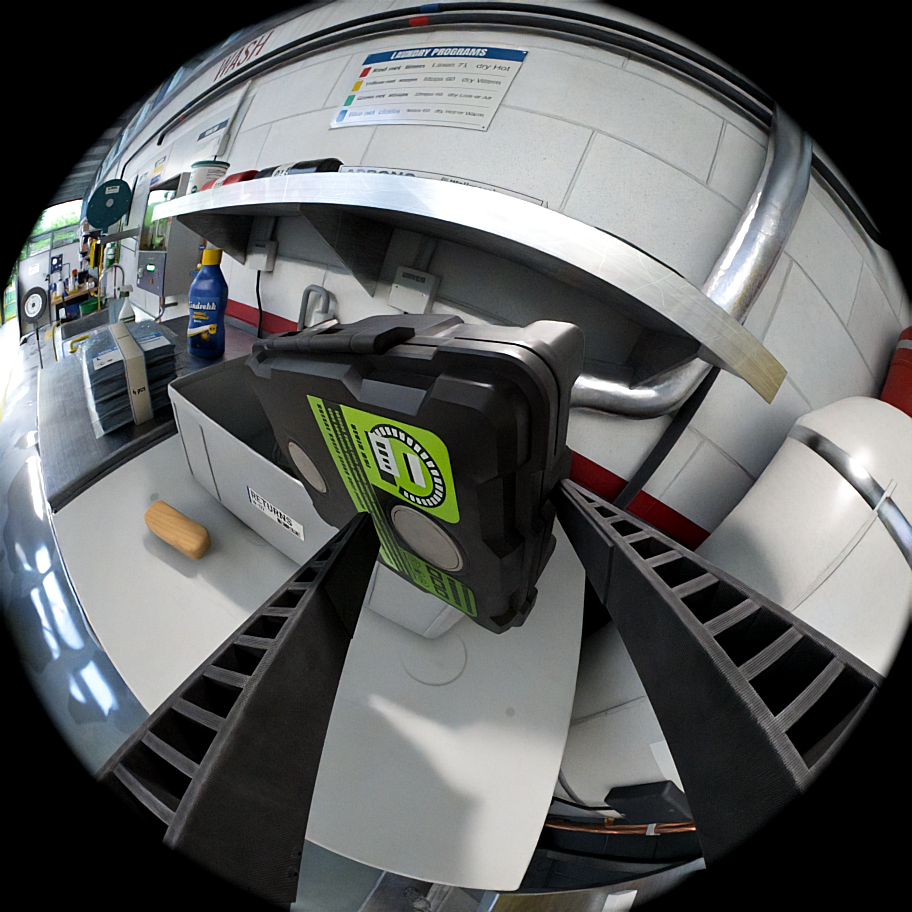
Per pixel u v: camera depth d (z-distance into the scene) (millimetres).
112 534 186
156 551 212
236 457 225
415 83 275
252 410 390
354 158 413
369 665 236
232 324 742
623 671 352
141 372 284
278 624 51
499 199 189
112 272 993
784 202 124
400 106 319
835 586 101
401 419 62
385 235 474
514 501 69
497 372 51
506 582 83
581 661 487
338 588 68
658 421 493
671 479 529
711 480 492
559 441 62
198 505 283
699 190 254
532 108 274
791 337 293
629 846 231
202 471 278
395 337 67
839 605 88
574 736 352
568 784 306
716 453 466
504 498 64
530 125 299
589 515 72
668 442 458
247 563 264
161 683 123
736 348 172
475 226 207
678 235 322
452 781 161
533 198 220
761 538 232
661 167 262
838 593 94
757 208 169
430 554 98
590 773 281
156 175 487
